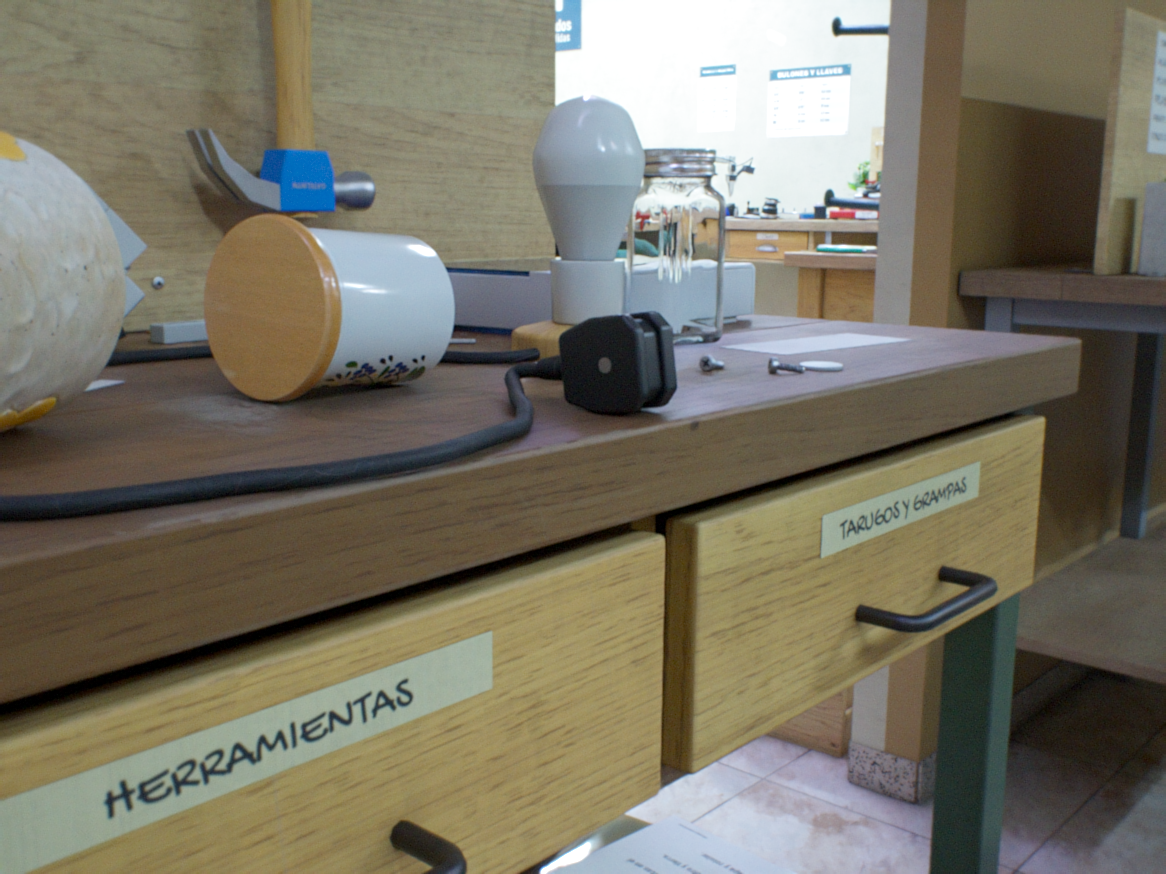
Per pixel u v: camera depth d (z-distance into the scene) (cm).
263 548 32.6
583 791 45.0
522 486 39.9
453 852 36.3
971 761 80.5
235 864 33.7
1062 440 225.6
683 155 67.8
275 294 47.4
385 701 37.1
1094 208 222.6
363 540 35.1
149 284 75.5
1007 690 80.8
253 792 33.9
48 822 29.4
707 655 50.1
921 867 178.2
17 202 36.8
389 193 88.6
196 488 32.3
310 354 46.6
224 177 74.3
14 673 27.9
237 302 48.7
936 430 62.6
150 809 31.5
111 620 29.6
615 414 46.9
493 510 39.0
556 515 41.3
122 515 31.0
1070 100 207.7
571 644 43.4
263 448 39.7
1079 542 239.8
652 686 47.5
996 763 81.0
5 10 67.1
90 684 57.3
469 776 40.3
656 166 68.3
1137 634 188.7
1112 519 253.3
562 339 47.5
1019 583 75.1
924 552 64.3
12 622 27.7
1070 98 207.6
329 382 49.2
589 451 42.2
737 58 573.2
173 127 75.4
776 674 54.5
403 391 52.3
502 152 96.4
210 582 31.5
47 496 30.4
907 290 186.2
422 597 39.1
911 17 180.1
